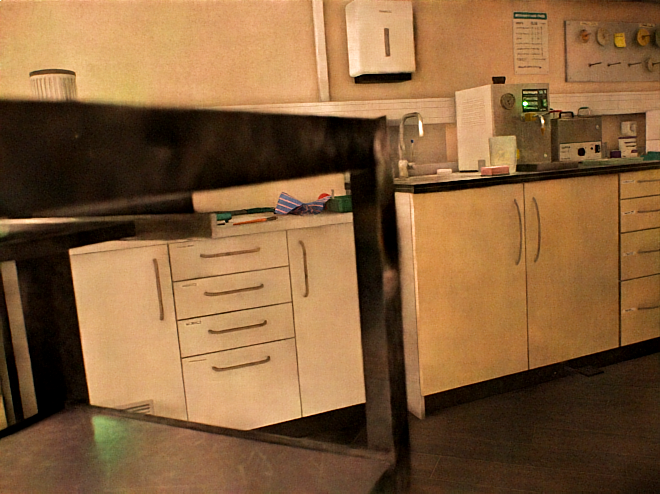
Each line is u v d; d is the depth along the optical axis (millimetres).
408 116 2636
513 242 2401
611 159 2770
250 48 2539
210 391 2063
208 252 2012
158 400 1999
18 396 1913
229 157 402
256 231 2042
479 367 2401
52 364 937
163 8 2392
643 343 2825
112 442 808
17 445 817
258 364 2079
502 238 2379
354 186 683
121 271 1913
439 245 2273
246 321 2086
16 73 2221
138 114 329
